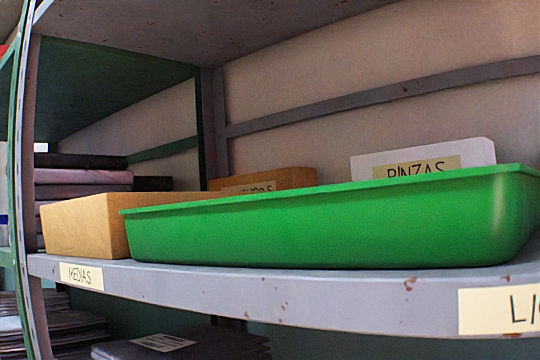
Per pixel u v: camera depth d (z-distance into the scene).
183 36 0.734
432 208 0.209
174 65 0.882
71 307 1.480
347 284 0.220
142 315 1.142
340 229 0.245
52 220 0.535
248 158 0.877
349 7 0.663
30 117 0.610
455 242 0.202
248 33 0.750
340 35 0.734
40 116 1.121
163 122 1.069
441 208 0.205
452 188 0.201
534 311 0.155
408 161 0.563
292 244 0.268
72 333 1.002
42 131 1.302
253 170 0.868
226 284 0.278
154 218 0.361
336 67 0.741
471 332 0.175
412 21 0.643
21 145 0.567
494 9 0.548
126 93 1.031
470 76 0.572
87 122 1.270
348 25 0.723
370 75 0.698
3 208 2.149
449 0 0.597
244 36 0.762
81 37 0.670
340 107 0.721
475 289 0.175
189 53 0.819
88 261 0.422
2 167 2.167
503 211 0.187
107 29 0.659
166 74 0.928
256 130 0.845
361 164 0.610
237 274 0.273
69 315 1.078
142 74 0.908
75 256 0.492
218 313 0.284
